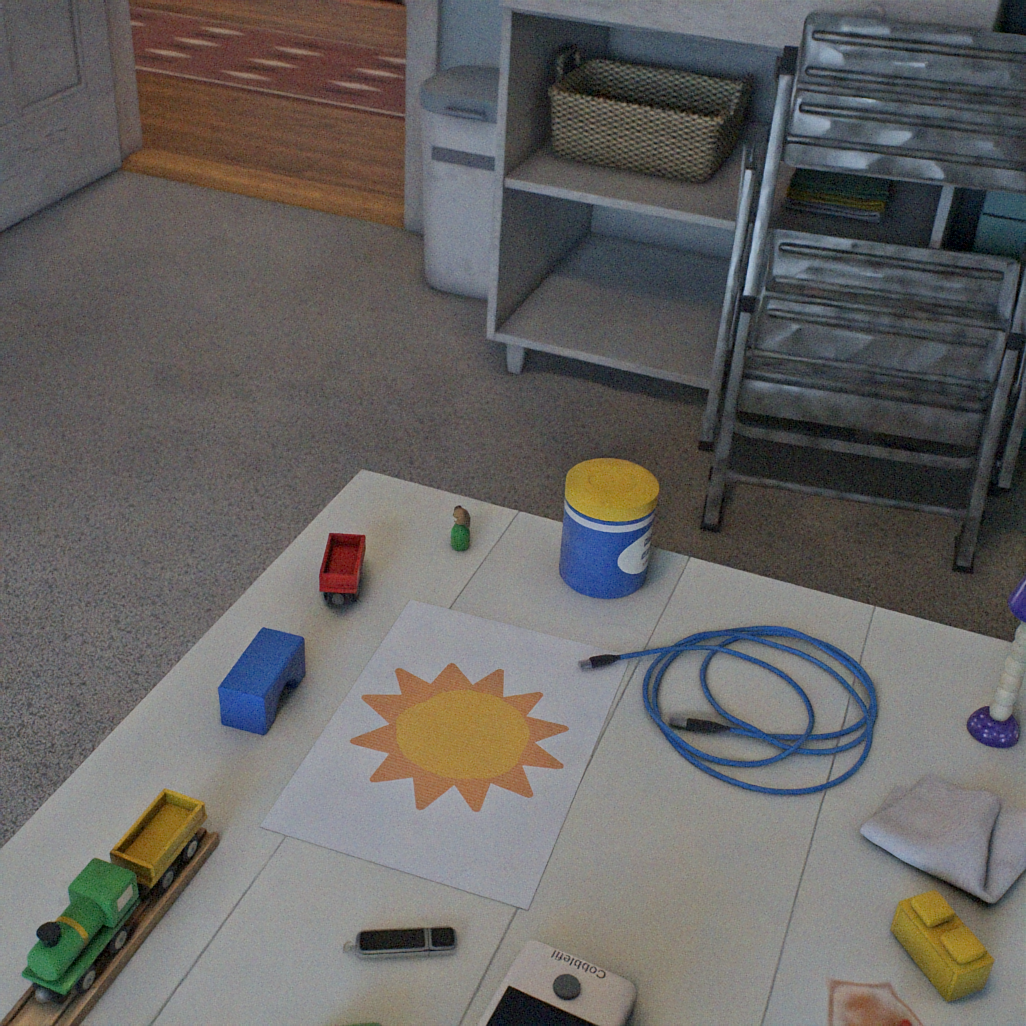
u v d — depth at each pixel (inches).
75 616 77.72
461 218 112.96
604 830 39.32
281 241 125.20
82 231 124.77
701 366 99.77
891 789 41.33
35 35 121.71
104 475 90.34
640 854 38.62
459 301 116.20
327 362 105.54
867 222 92.40
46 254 120.02
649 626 47.48
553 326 104.17
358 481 54.42
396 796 39.98
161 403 98.82
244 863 37.60
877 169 81.86
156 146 145.18
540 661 45.51
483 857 38.18
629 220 119.14
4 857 37.35
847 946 36.28
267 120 154.44
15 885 36.56
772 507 91.26
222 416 97.70
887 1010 34.62
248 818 39.01
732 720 43.24
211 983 34.28
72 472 90.45
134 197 132.51
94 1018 33.27
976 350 83.27
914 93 80.12
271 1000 33.95
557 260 113.64
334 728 42.27
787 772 41.72
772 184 81.02
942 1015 34.60
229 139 148.29
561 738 42.42
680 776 41.34
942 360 83.87
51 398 98.61
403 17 197.09
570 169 98.30
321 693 43.67
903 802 40.46
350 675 44.48
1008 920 37.30
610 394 103.52
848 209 93.09
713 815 40.04
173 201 132.15
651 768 41.56
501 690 44.18
